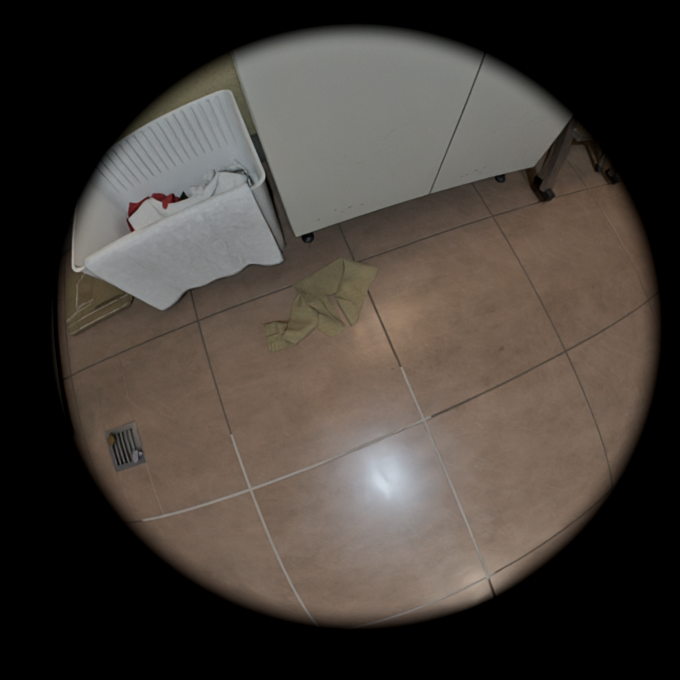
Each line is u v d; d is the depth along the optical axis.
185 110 0.524
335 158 0.445
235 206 0.470
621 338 0.698
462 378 0.664
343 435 0.628
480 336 0.689
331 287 0.706
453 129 0.469
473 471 0.615
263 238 0.574
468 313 0.701
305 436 0.626
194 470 0.599
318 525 0.581
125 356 0.654
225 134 0.631
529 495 0.602
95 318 0.657
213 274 0.636
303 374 0.657
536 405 0.652
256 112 0.314
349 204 0.585
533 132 0.542
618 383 0.668
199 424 0.624
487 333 0.691
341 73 0.303
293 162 0.419
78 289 0.676
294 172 0.440
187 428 0.621
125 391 0.634
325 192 0.519
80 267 0.442
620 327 0.705
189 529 0.566
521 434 0.636
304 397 0.645
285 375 0.656
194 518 0.573
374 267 0.709
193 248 0.517
